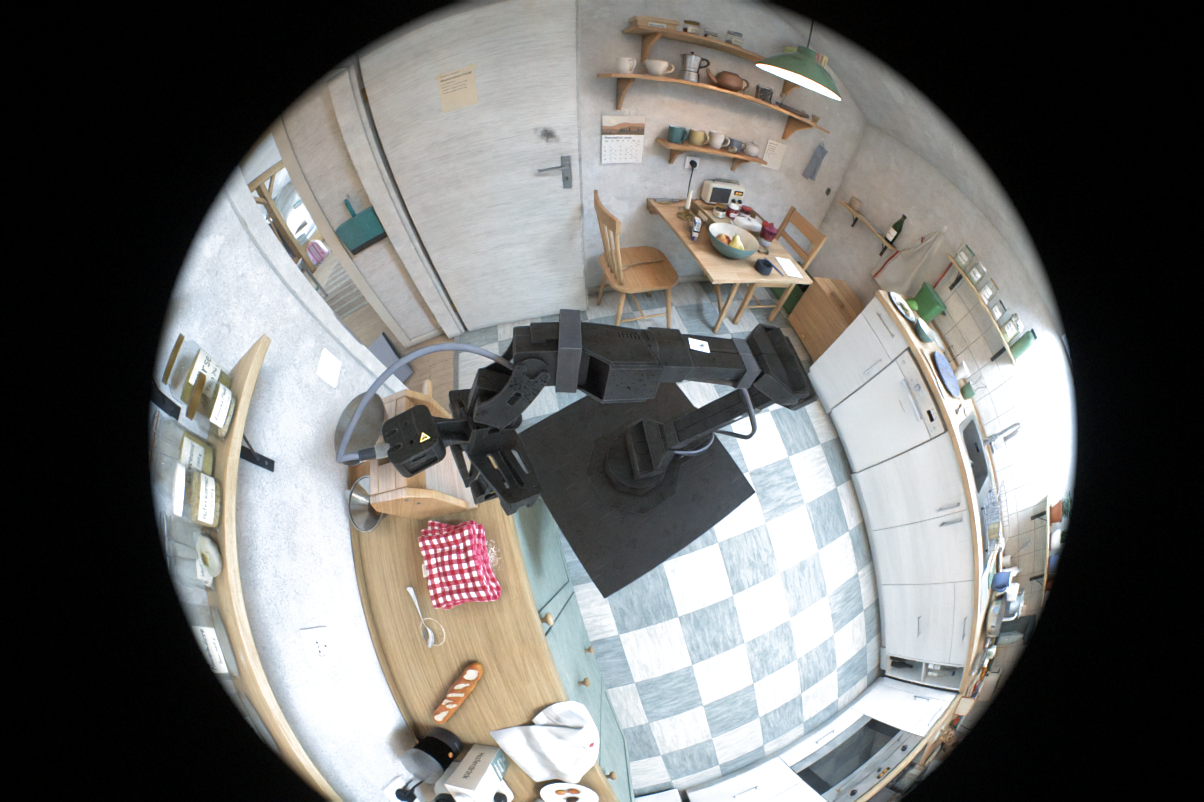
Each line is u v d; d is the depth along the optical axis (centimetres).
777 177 114.3
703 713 104.5
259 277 20.3
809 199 128.5
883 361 105.3
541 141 75.7
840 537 138.9
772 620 123.8
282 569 24.7
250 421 23.6
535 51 31.0
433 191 82.7
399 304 142.9
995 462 58.0
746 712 102.6
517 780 31.4
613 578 58.8
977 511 52.9
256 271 18.7
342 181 53.3
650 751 94.6
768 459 155.7
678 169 112.0
